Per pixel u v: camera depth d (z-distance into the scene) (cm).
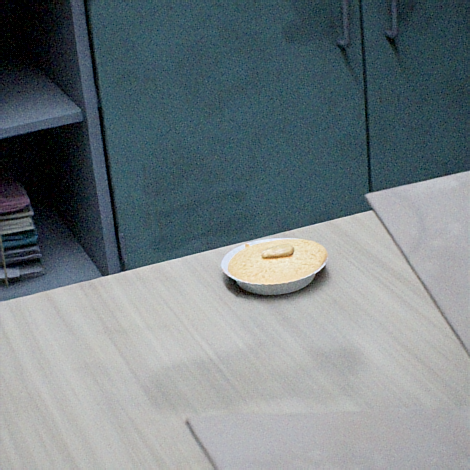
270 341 75.5
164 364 74.0
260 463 39.2
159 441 66.3
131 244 232.1
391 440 42.1
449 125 249.5
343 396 68.9
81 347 76.9
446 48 242.6
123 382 72.5
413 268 51.9
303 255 82.0
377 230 89.1
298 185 241.2
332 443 41.2
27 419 69.5
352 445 41.3
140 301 82.1
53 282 241.1
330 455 40.4
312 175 241.6
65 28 221.6
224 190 235.4
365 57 236.6
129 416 68.9
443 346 72.9
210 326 78.0
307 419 42.6
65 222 266.8
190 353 75.0
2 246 236.1
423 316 76.6
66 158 248.8
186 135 228.2
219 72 226.1
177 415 68.6
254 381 71.3
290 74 231.7
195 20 220.5
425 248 52.7
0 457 66.1
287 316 78.2
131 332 78.1
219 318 78.8
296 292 81.2
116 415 69.2
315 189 243.0
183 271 85.7
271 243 84.3
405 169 249.3
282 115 234.2
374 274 82.6
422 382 69.4
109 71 217.9
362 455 40.7
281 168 238.4
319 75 234.1
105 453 65.7
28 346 77.6
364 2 232.0
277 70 230.4
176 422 67.9
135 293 83.2
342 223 90.8
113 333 78.2
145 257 234.3
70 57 223.2
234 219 238.6
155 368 73.7
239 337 76.3
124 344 76.8
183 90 224.7
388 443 41.8
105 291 83.9
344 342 74.5
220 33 223.3
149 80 221.4
